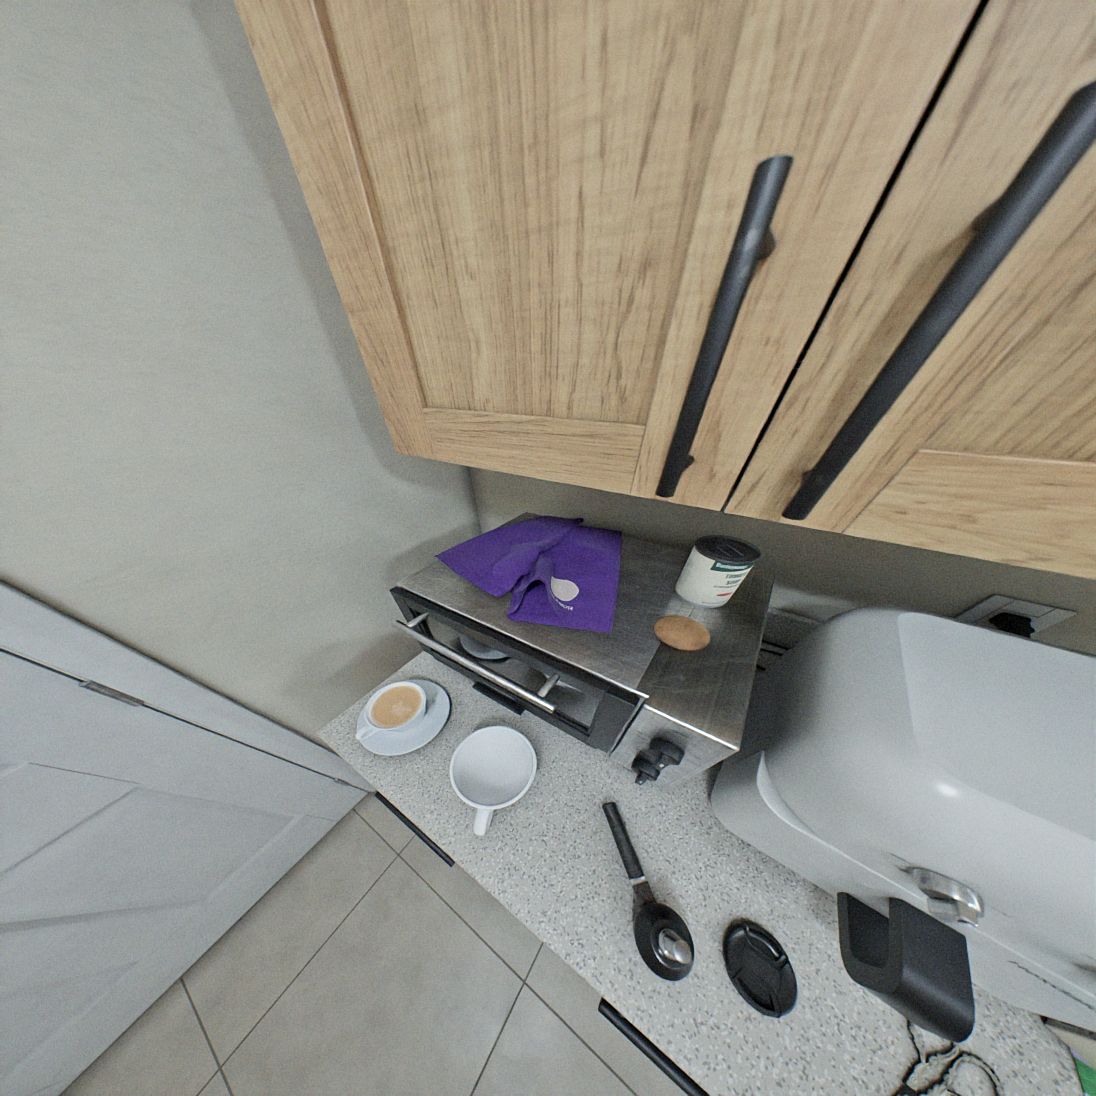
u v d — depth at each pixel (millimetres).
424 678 595
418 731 506
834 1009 290
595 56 146
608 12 137
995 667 284
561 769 461
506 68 162
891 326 148
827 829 270
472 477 825
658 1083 659
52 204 273
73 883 513
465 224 215
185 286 346
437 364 299
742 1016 288
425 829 405
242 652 560
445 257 235
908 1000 231
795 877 363
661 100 145
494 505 853
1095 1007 217
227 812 693
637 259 183
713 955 317
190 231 333
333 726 520
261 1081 667
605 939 327
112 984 647
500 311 240
